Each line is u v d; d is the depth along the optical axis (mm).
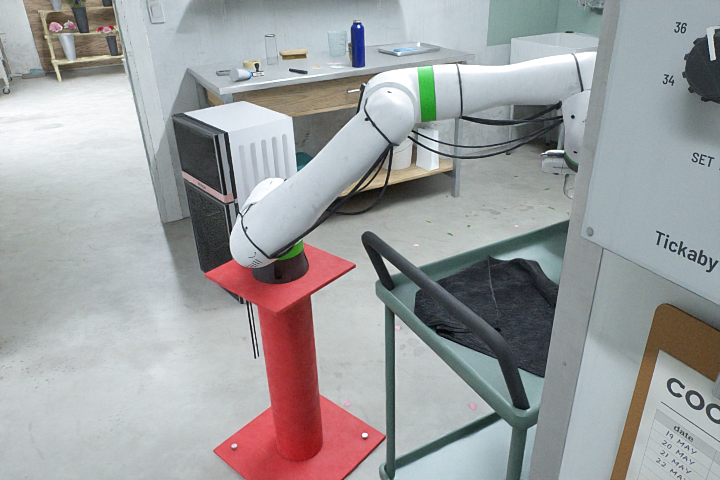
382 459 1762
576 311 629
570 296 632
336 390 2045
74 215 3517
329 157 1119
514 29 4072
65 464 1783
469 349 1026
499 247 1333
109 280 2794
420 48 3400
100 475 1741
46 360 2249
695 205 381
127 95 6544
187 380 2118
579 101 1165
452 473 1467
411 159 3673
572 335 644
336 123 3682
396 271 2787
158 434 1883
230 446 1808
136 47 2925
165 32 2974
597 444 654
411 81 1209
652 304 538
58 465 1780
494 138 4407
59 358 2258
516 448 897
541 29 4193
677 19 361
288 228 1176
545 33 4227
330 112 3629
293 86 2766
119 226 3353
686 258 396
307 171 1149
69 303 2618
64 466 1776
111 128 5293
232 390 2062
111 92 6717
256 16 3165
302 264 1467
